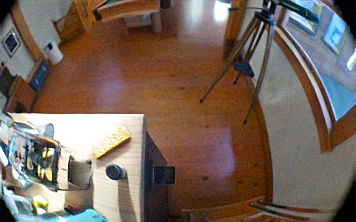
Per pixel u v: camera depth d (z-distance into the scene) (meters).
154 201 0.436
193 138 1.284
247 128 1.305
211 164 1.162
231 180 1.076
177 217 0.936
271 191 0.882
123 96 1.528
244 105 1.431
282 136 0.907
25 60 1.279
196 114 1.398
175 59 1.779
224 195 1.013
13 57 0.846
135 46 1.969
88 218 0.187
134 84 1.602
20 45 0.956
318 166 0.405
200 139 1.277
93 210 0.240
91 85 1.639
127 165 0.321
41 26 1.429
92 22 2.585
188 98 1.488
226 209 0.823
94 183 0.292
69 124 0.376
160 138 1.293
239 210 0.802
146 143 0.400
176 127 1.341
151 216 0.359
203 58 1.783
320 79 0.474
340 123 0.282
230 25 1.570
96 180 0.297
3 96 0.737
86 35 2.425
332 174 0.239
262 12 0.519
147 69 1.709
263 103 1.250
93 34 2.383
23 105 1.222
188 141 1.273
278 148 0.947
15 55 0.894
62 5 1.831
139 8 1.426
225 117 1.373
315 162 0.448
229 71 1.669
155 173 0.411
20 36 0.825
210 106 1.436
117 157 0.330
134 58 1.827
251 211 0.761
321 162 0.385
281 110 0.939
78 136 0.356
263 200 0.791
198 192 1.046
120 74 1.693
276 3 0.370
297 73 0.670
